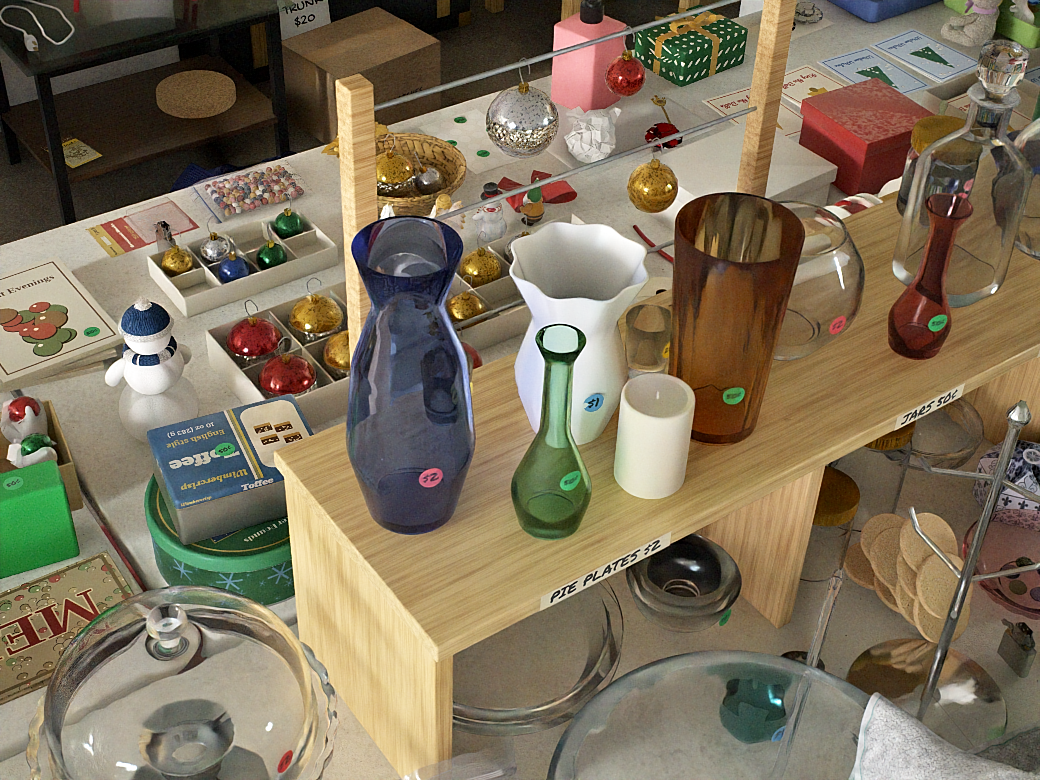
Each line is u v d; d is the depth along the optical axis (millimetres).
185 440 1439
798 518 1358
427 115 2202
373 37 3550
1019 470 1561
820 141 2081
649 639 1438
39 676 1371
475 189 2050
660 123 2152
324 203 2011
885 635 1451
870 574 1505
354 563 1209
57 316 1763
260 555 1410
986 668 1423
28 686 1363
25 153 3485
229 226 1962
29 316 1761
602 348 1221
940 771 1118
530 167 2098
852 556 1523
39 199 3337
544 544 1192
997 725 1363
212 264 1852
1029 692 1402
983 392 1656
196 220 1970
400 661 1199
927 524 1455
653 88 2287
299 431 1454
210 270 1854
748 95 2276
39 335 1734
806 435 1304
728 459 1276
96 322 1756
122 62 3586
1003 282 1492
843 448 1302
